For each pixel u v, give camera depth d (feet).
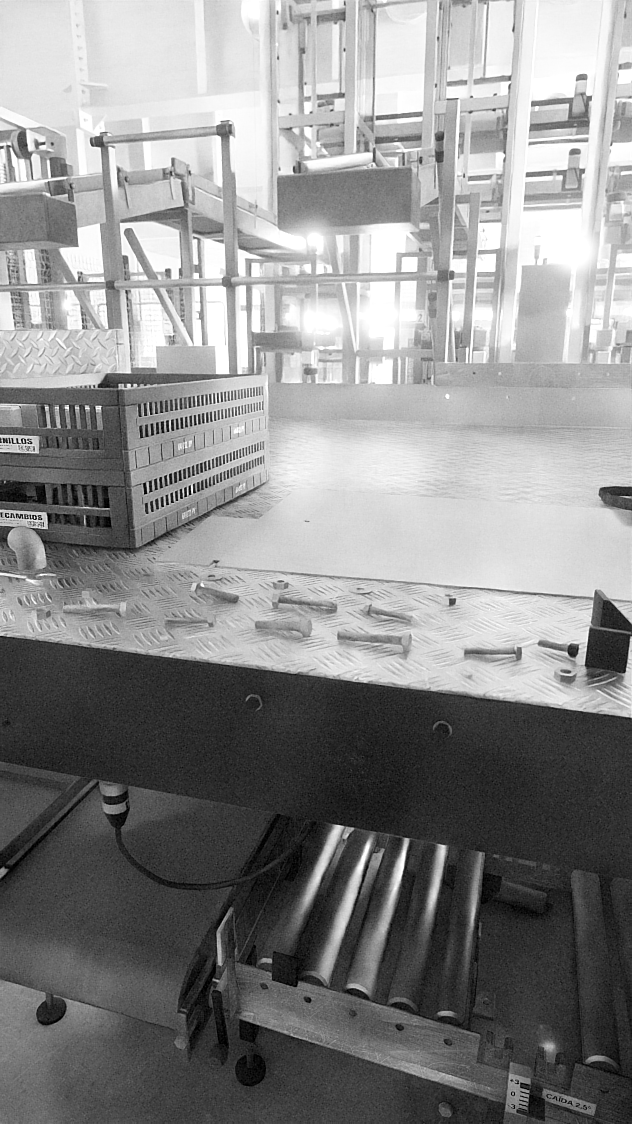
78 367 6.516
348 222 8.524
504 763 2.102
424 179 9.359
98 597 2.860
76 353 6.482
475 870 4.350
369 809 2.282
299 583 3.025
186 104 32.962
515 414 9.105
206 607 2.747
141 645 2.397
